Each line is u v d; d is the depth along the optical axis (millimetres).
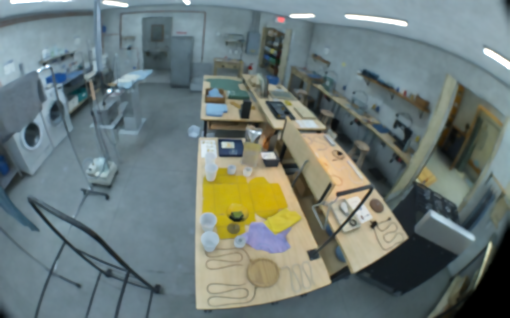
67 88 3410
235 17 4867
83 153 2377
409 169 1670
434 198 858
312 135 1962
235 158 1518
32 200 423
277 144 2609
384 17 1529
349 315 720
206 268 708
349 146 3350
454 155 2623
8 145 1340
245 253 802
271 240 875
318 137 1933
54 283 645
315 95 5213
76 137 2682
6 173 1231
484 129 1449
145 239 1475
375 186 2295
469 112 2218
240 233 912
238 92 2896
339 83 4088
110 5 3561
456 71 1092
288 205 1111
